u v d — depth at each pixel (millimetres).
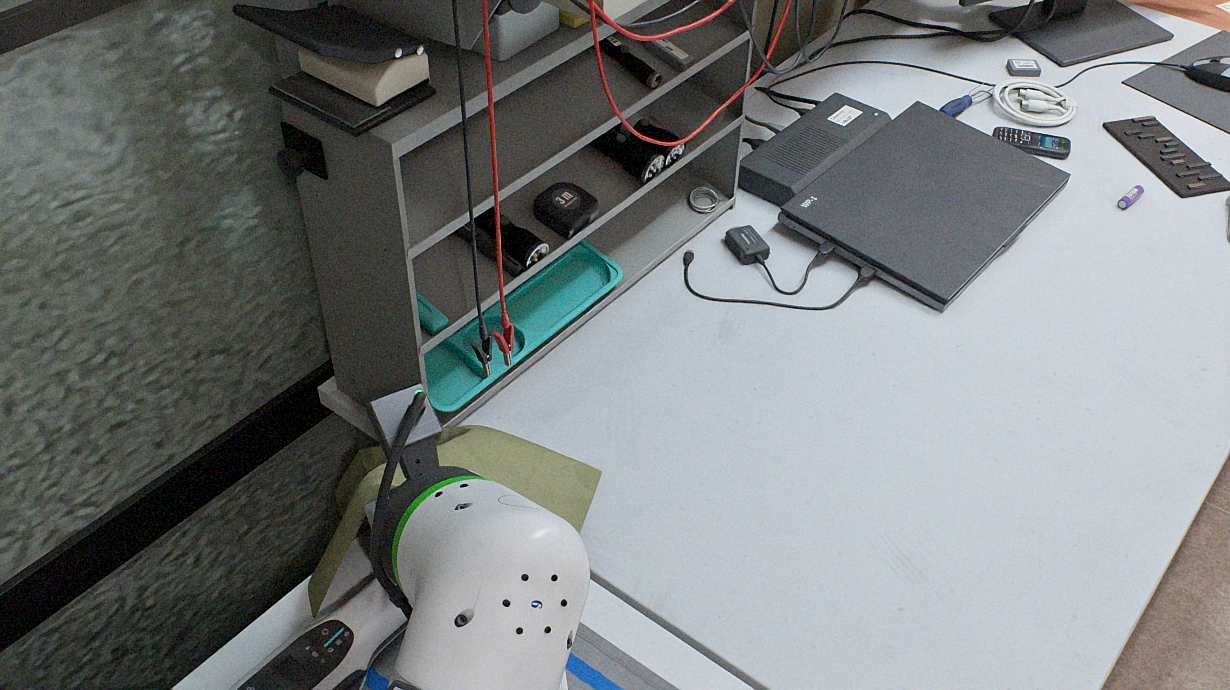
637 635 1050
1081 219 1537
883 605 1079
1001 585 1099
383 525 839
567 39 1098
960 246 1446
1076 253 1483
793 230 1506
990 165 1573
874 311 1390
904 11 1971
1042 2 1983
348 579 1088
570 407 1261
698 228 1479
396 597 857
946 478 1197
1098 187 1593
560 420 1246
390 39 970
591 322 1365
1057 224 1528
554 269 1375
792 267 1449
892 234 1451
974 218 1488
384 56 951
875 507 1166
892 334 1360
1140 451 1230
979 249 1445
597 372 1302
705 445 1224
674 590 1087
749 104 1736
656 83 1268
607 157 1356
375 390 1217
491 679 694
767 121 1702
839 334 1358
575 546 720
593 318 1370
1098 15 1951
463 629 697
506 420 1244
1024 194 1534
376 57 944
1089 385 1303
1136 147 1657
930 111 1654
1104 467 1212
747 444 1226
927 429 1248
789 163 1553
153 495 1223
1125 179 1609
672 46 1303
